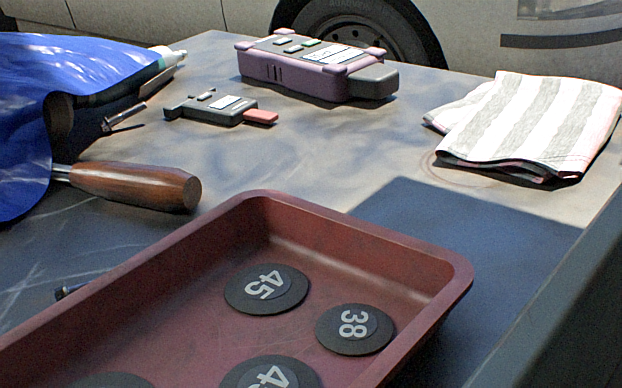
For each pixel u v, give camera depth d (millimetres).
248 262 381
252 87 641
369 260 355
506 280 356
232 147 525
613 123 488
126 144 544
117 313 332
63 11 3123
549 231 393
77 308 315
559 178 447
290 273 363
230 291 354
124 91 610
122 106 620
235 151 518
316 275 366
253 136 541
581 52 1765
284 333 327
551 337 188
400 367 293
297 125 554
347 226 358
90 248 411
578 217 404
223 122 562
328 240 370
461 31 1860
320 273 367
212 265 375
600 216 239
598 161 464
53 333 307
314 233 375
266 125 559
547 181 445
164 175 431
